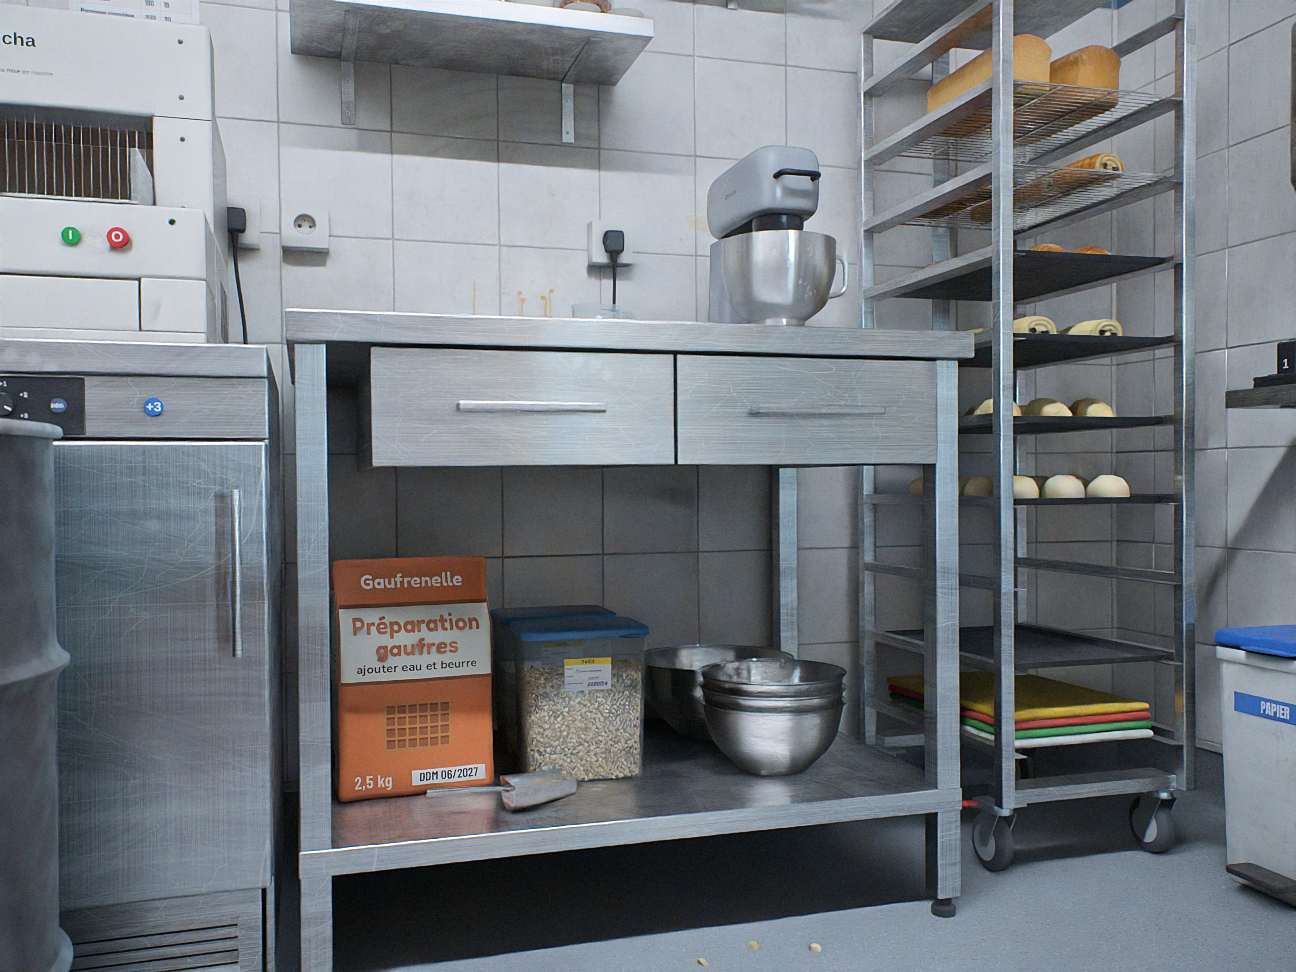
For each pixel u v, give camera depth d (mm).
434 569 1778
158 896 1368
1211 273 2336
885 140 2220
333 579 1724
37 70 1590
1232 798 1893
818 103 2386
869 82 2280
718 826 1627
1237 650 1867
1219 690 2330
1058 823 2212
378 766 1696
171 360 1361
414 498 2153
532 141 2211
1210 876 1918
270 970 1466
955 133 2188
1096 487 2024
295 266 2087
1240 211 2263
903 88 2444
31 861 1031
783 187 1898
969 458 2501
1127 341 1971
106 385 1349
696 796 1702
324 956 1473
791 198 1904
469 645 1741
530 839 1548
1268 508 2206
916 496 2122
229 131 2051
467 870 1968
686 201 2305
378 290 2130
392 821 1591
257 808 1399
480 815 1615
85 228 1464
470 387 1501
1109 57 2032
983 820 1942
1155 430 2491
